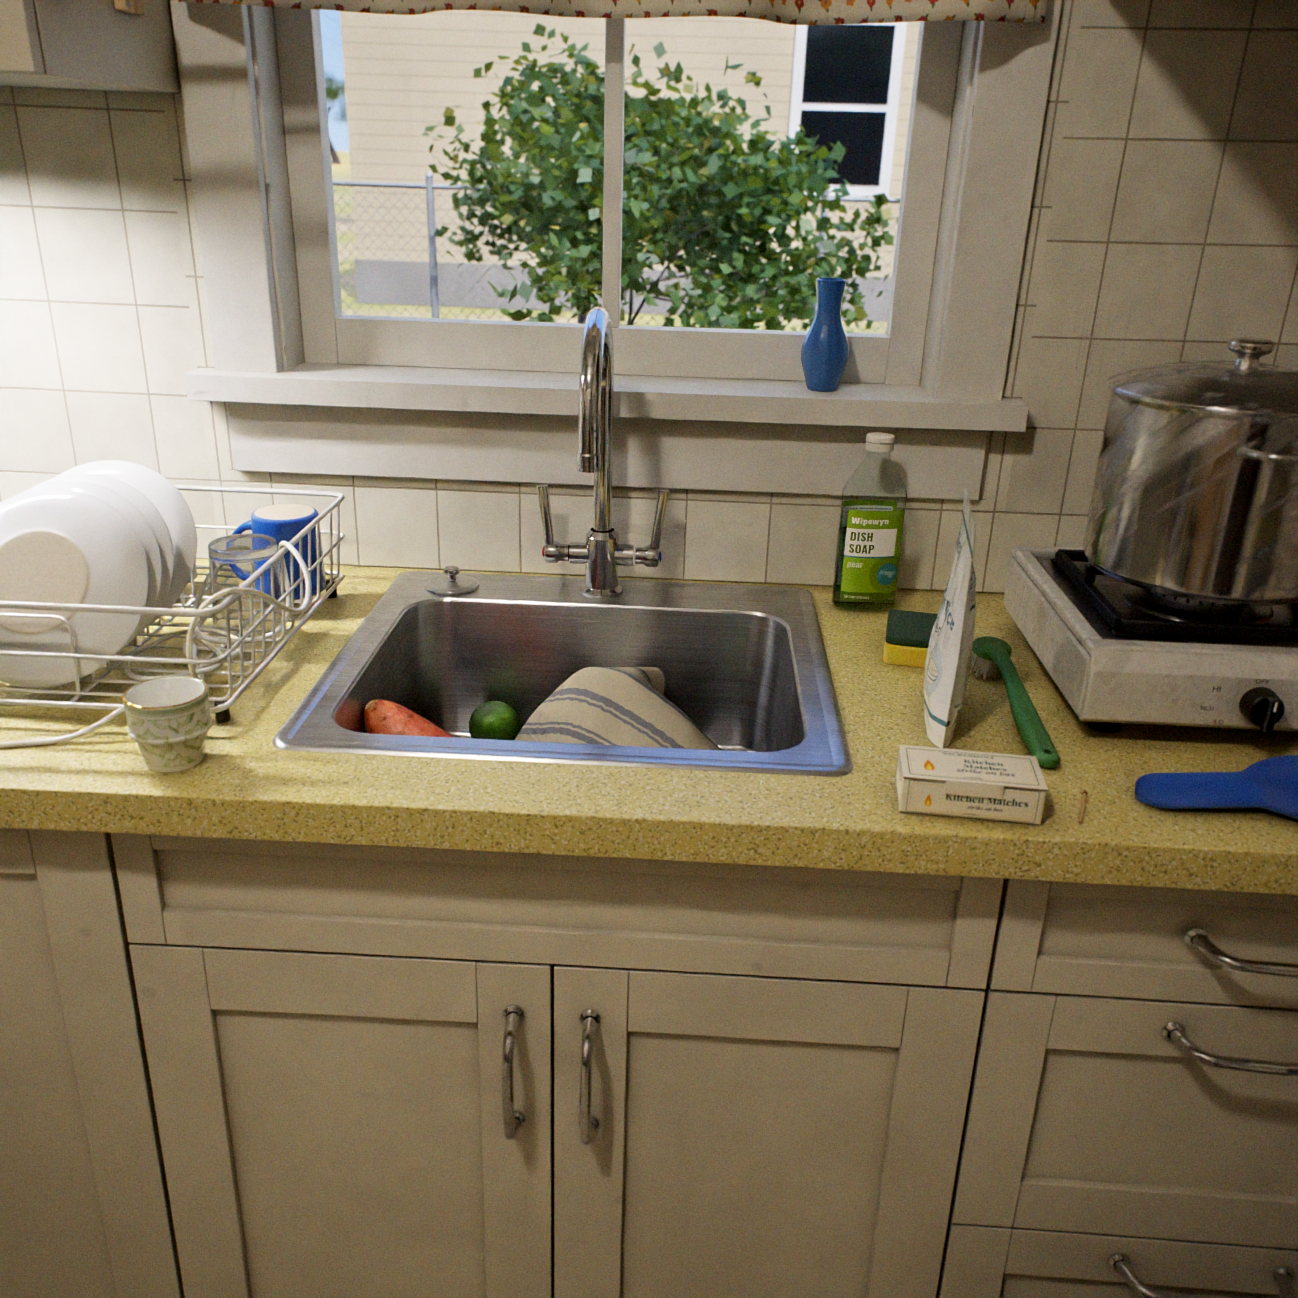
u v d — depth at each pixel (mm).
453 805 995
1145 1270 1198
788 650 1358
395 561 1560
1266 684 1095
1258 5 1269
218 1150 1203
